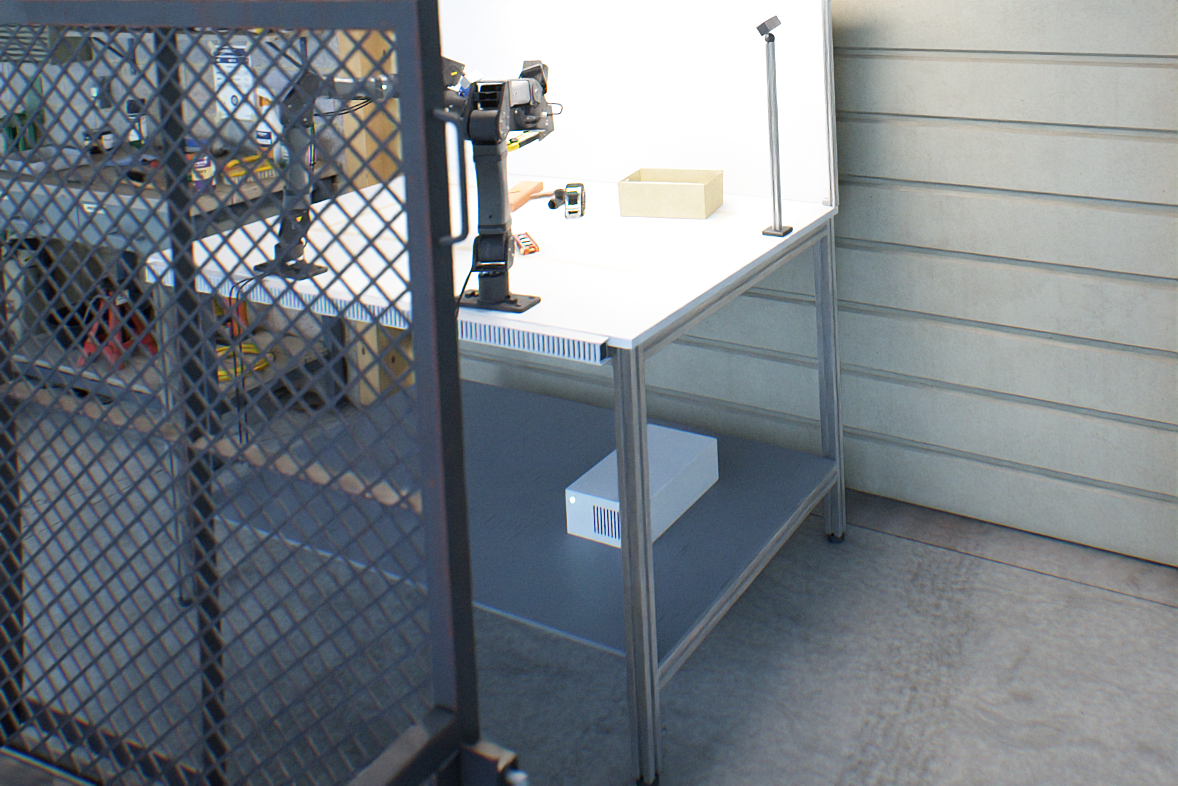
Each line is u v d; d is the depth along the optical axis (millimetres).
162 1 1537
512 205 3057
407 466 1393
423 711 2453
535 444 3151
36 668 2705
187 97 1537
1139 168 2792
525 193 3154
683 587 2461
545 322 2218
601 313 2252
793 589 2824
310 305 1451
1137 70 2772
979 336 3035
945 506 3130
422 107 1323
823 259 2955
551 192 3206
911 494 3177
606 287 2406
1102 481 2925
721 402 3479
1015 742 2291
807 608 2746
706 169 3041
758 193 3097
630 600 2179
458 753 1377
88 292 1687
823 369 2986
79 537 3240
